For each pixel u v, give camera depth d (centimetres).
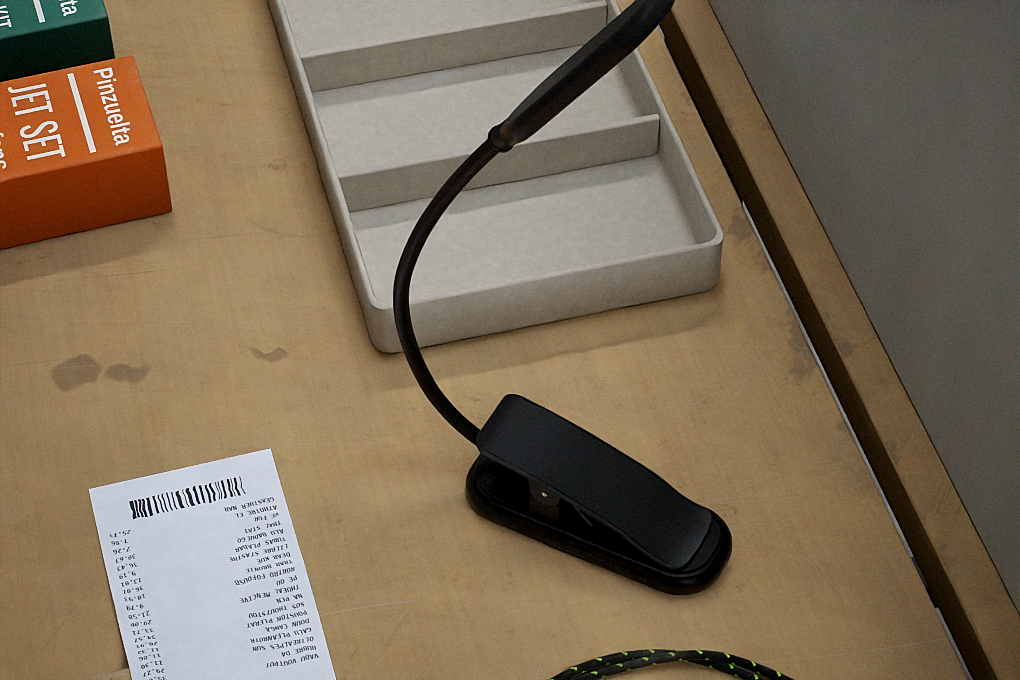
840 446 90.8
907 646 84.4
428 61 104.7
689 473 89.9
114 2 109.2
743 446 90.8
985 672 84.7
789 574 86.6
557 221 98.7
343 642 84.5
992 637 84.7
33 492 89.3
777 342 94.5
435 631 84.9
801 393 92.7
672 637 84.7
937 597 88.3
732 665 83.4
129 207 98.7
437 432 91.3
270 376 93.3
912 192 87.5
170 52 106.8
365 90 104.4
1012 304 80.1
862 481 89.6
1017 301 79.7
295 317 95.5
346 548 87.5
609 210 99.2
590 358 94.0
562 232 98.3
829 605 85.6
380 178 98.1
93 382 93.1
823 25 93.8
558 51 106.2
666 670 83.7
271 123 103.5
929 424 90.7
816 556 87.2
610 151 100.5
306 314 95.6
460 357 94.0
